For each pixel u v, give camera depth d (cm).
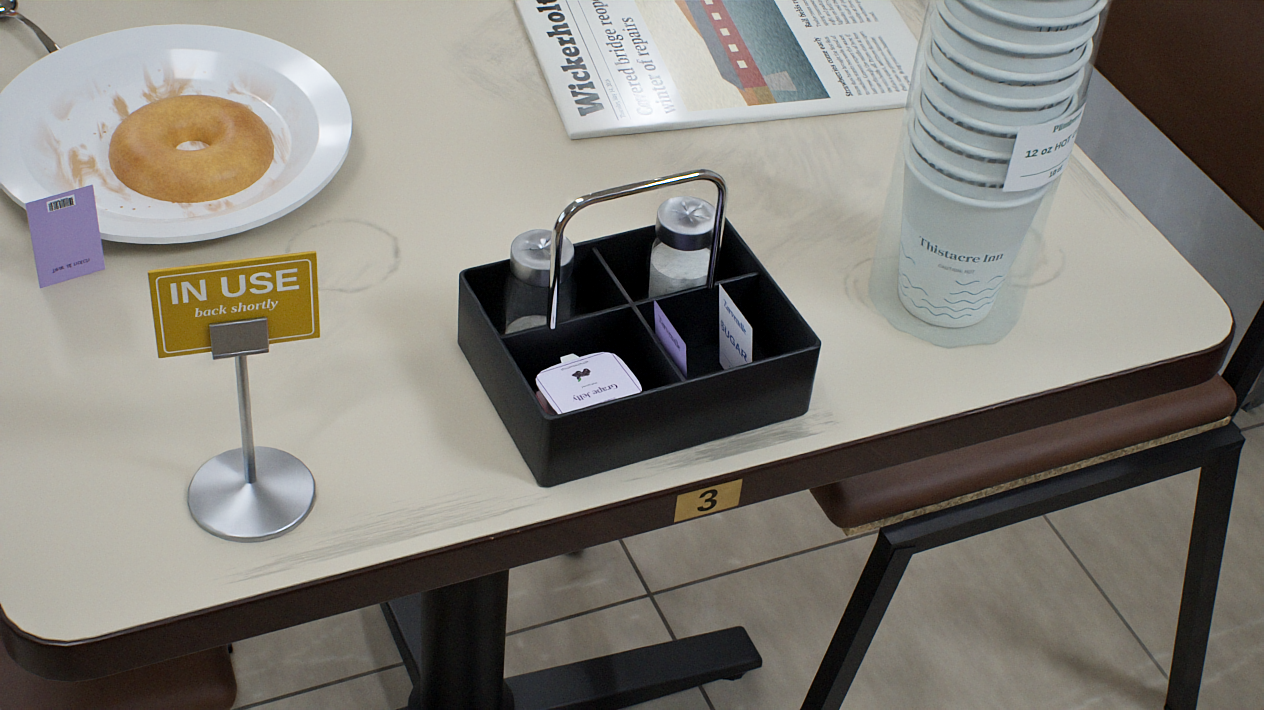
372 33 134.8
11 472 101.6
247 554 98.6
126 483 101.6
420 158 124.5
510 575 196.8
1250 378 160.4
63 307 111.4
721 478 105.5
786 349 109.7
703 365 111.3
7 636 95.0
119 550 98.2
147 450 103.5
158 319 91.6
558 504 102.9
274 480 101.4
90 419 104.9
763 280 110.3
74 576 96.7
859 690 189.2
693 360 111.5
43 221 109.5
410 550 99.7
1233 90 153.2
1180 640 180.4
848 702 188.0
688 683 184.8
